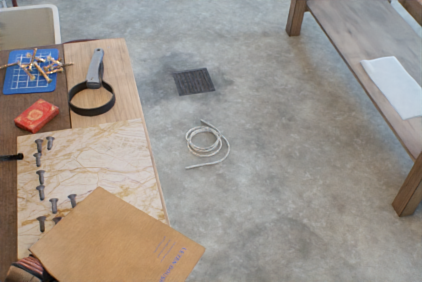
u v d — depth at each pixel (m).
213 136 2.387
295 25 2.931
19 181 1.073
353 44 2.599
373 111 2.579
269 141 2.388
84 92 1.282
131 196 1.065
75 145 1.153
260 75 2.721
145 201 1.058
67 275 0.917
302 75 2.743
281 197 2.164
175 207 2.094
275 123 2.474
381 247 2.023
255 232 2.035
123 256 0.964
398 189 2.235
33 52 1.322
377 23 2.748
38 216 1.016
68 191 1.063
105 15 3.018
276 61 2.814
